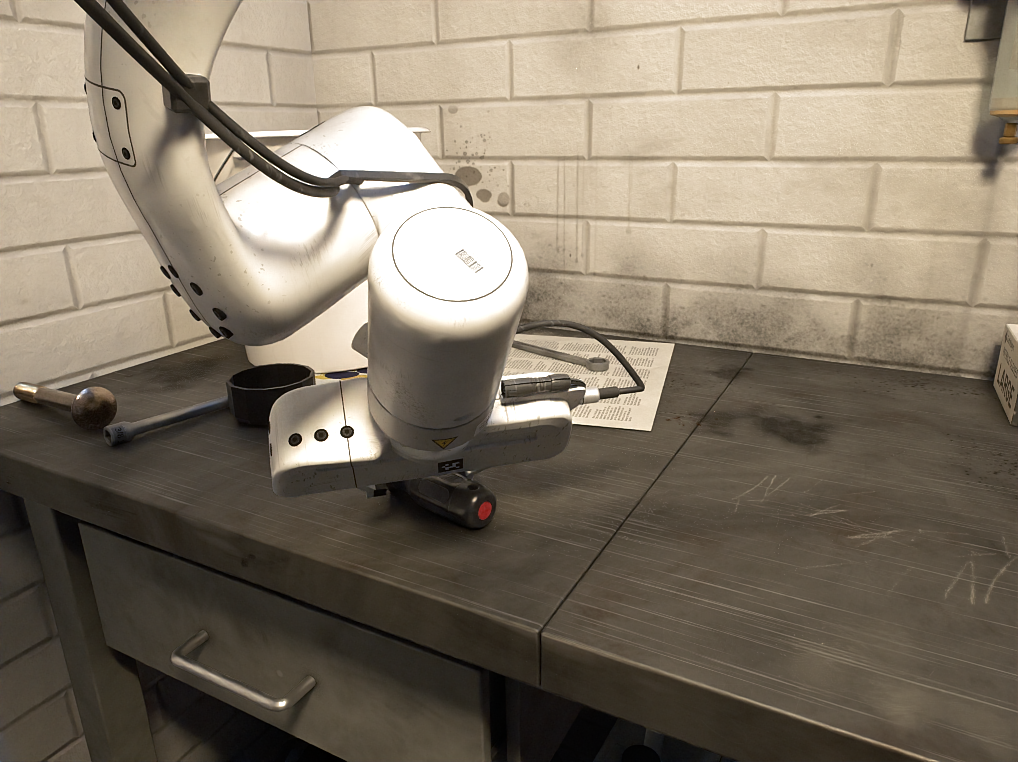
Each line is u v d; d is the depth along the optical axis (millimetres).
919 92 754
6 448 656
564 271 1005
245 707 669
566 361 872
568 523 516
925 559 466
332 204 331
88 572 768
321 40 1083
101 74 265
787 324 884
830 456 614
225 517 531
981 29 713
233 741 1156
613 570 460
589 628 407
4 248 763
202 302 321
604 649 390
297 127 1094
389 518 526
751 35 812
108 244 861
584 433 668
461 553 481
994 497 542
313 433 431
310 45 1094
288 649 610
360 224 340
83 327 849
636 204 930
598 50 896
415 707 553
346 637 568
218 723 1122
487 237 332
